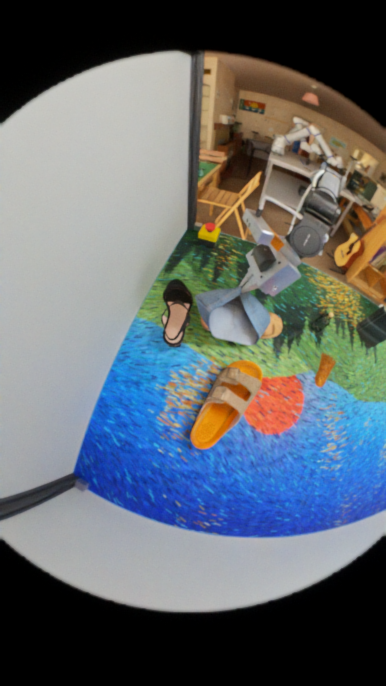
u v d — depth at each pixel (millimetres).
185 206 608
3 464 134
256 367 481
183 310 542
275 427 436
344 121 1244
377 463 334
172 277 618
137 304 547
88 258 276
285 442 417
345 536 170
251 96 2157
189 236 707
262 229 257
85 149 142
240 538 287
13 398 176
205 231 645
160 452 409
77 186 176
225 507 343
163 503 347
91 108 91
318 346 531
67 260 230
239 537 291
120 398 462
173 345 462
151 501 348
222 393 398
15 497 129
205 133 1796
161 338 532
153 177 337
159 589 77
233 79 1012
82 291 293
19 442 182
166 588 82
